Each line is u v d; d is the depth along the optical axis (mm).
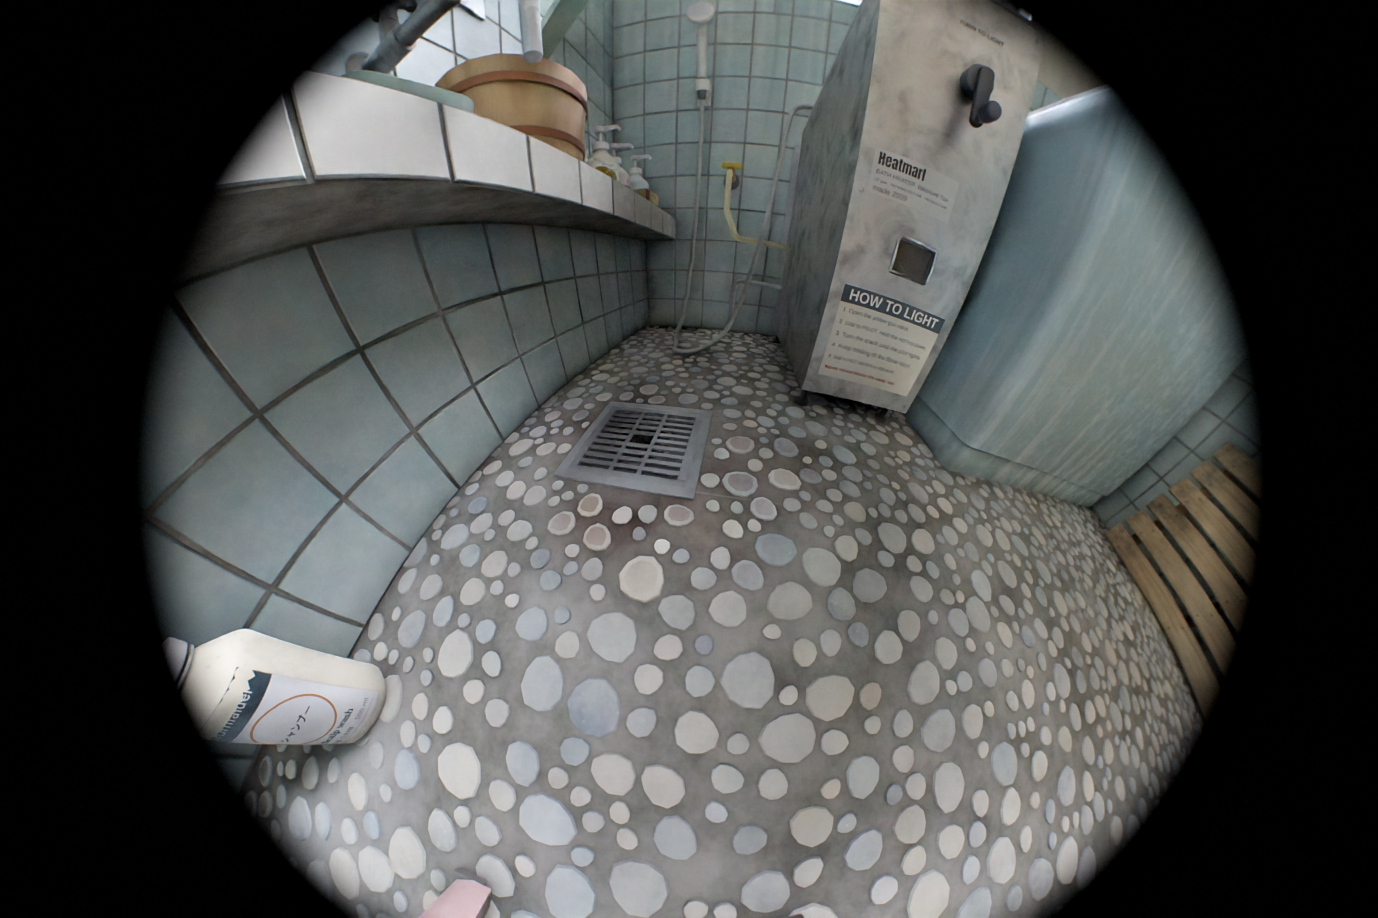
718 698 142
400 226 90
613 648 162
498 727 104
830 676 148
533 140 107
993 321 203
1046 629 125
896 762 90
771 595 200
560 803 76
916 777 77
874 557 225
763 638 175
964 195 116
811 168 287
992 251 167
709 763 108
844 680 144
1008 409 216
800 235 407
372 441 135
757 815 80
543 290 330
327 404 85
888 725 114
